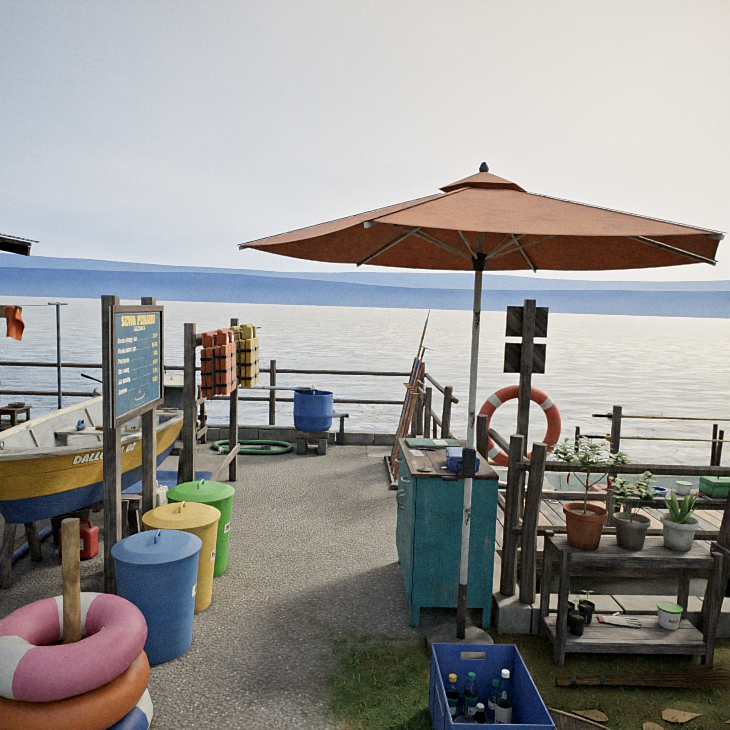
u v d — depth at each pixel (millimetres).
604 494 5888
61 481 3311
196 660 3052
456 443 4038
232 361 4465
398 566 4237
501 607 3390
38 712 2146
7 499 3082
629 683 2917
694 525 3109
